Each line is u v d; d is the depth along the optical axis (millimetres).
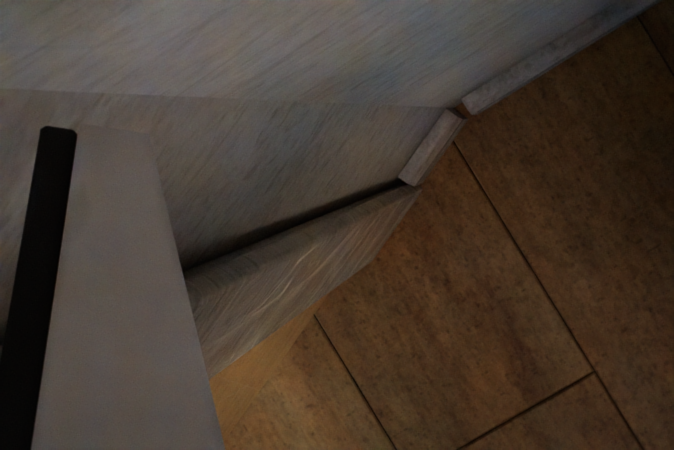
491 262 977
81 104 245
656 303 962
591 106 959
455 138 975
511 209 973
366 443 1000
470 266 980
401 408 995
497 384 983
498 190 973
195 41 255
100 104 254
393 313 990
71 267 74
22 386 69
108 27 209
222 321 469
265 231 546
